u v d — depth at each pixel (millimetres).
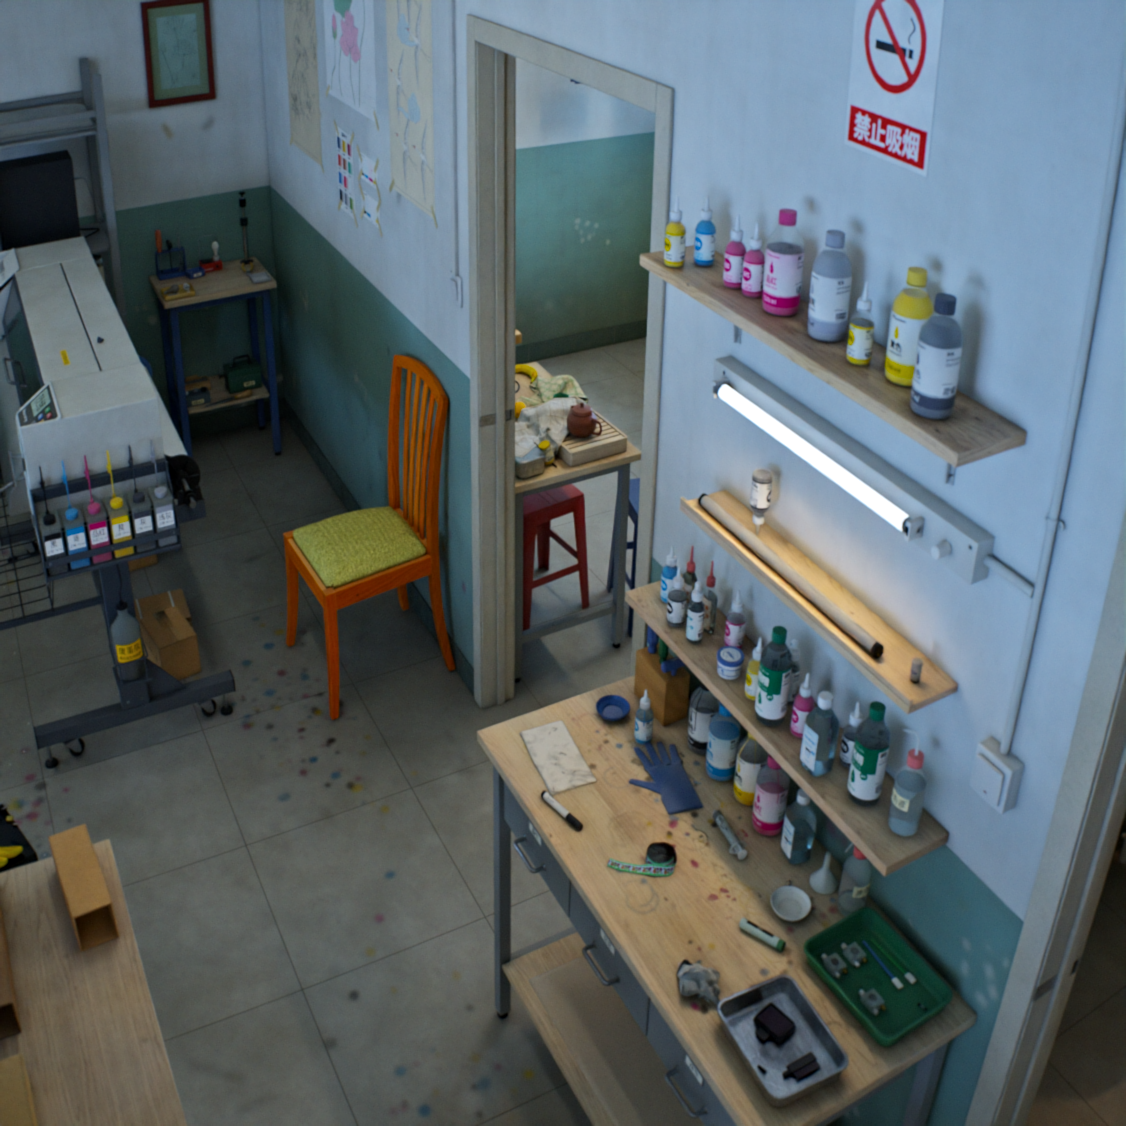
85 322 4237
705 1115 2236
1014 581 1954
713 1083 2125
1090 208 1703
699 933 2418
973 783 2089
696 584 2695
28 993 2065
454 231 3898
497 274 3821
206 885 3707
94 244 5315
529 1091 3108
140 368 3894
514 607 4358
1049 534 1867
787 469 2522
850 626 2261
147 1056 1969
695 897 2500
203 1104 3048
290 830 3920
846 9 2103
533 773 2826
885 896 2442
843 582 2413
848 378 2060
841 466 2288
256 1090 3093
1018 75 1779
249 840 3877
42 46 5234
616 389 6784
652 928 2431
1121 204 1650
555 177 6734
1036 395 1868
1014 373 1903
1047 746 1963
